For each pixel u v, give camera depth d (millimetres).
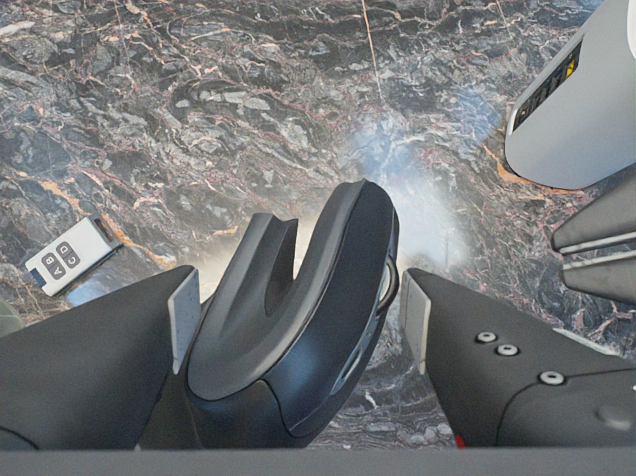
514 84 439
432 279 137
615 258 112
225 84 439
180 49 444
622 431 65
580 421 68
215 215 422
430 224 421
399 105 436
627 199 110
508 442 75
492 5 450
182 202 424
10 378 74
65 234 405
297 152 430
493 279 414
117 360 88
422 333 124
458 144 431
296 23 448
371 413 398
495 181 426
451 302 117
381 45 445
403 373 403
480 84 439
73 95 438
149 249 418
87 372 80
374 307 145
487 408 83
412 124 434
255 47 444
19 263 416
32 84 439
